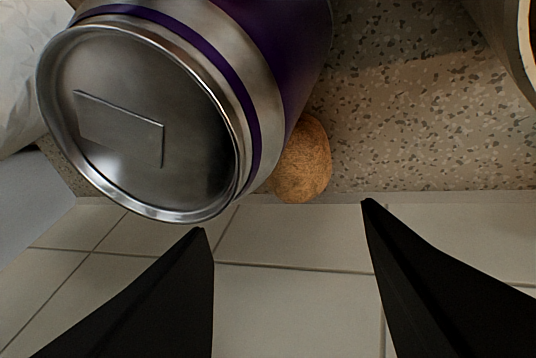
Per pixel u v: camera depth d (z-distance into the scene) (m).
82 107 0.078
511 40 0.066
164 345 0.059
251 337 0.160
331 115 0.192
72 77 0.075
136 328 0.053
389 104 0.178
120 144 0.082
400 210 0.203
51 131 0.085
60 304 0.213
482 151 0.178
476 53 0.151
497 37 0.072
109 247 0.251
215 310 0.178
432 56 0.157
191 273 0.073
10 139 0.152
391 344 0.140
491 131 0.170
